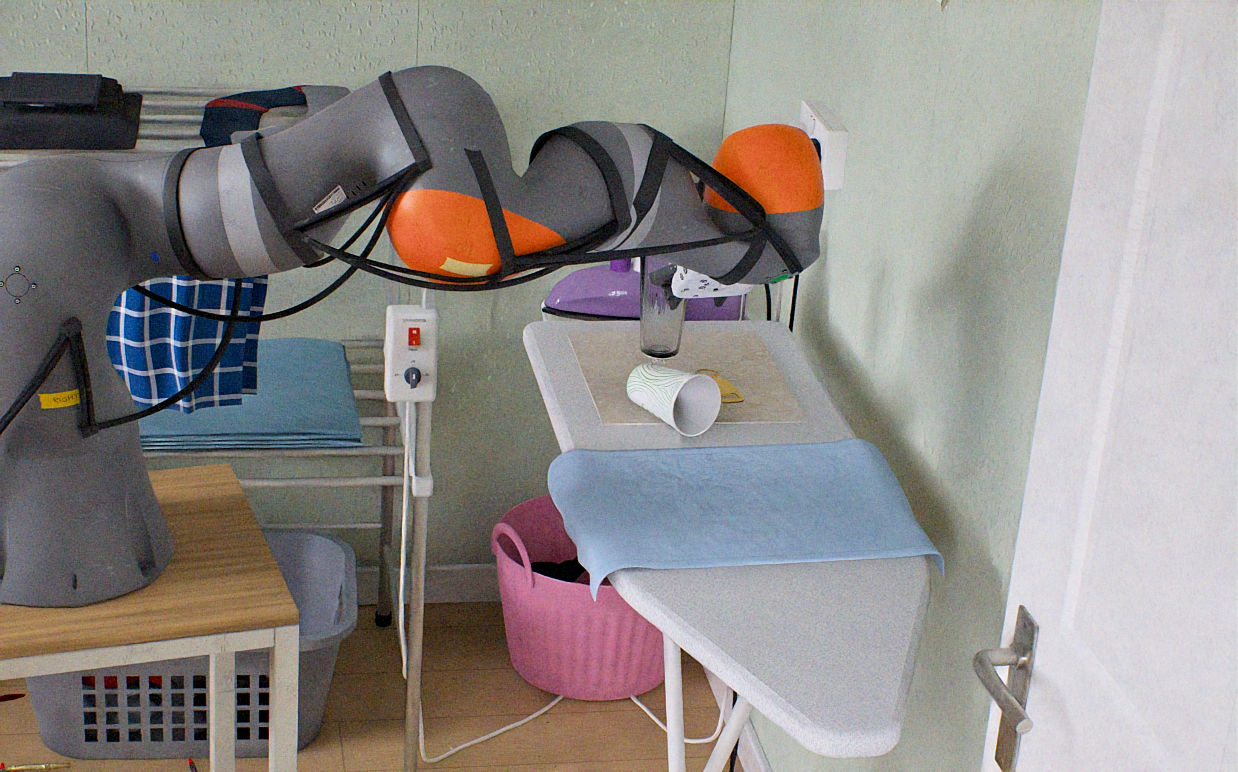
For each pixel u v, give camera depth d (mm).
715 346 3105
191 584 2448
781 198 2444
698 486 2709
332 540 3846
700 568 2525
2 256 2236
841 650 2383
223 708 2827
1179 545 1847
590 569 2538
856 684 2323
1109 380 1973
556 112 3841
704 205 2511
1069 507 2052
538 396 4057
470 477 4099
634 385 2875
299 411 3534
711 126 3902
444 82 2260
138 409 3499
